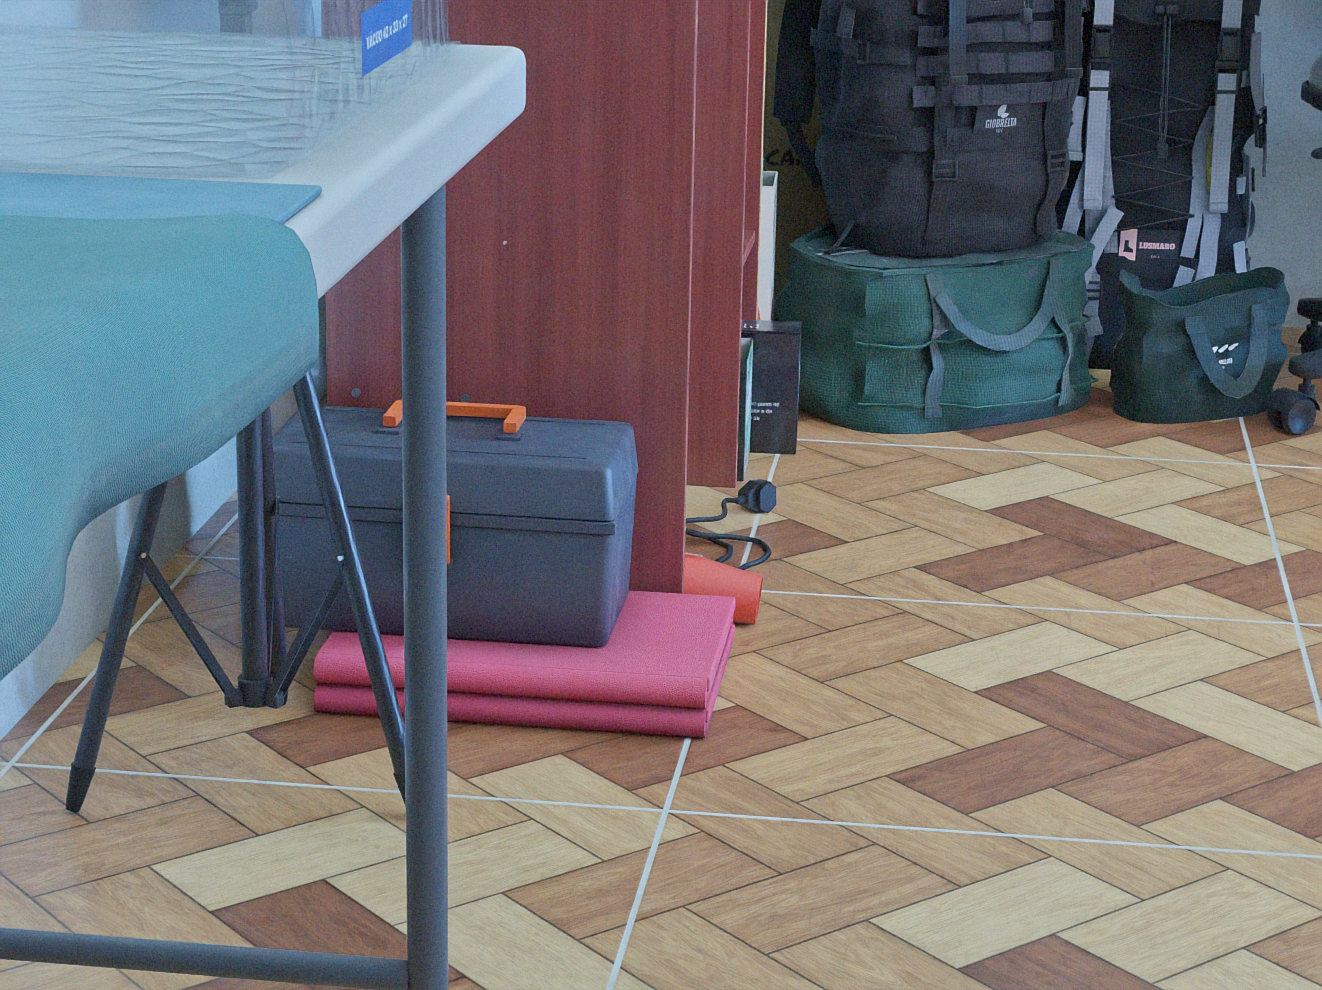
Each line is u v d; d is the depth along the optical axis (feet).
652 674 8.252
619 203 8.653
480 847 7.500
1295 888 7.349
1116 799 7.896
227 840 7.510
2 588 2.332
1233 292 11.647
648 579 9.009
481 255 8.760
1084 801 7.878
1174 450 11.342
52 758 8.029
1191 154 12.315
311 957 5.371
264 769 7.983
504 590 8.414
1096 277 12.422
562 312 8.781
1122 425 11.691
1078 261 11.794
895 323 11.370
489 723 8.344
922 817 7.749
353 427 8.622
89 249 3.230
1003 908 7.200
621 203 8.652
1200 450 11.350
